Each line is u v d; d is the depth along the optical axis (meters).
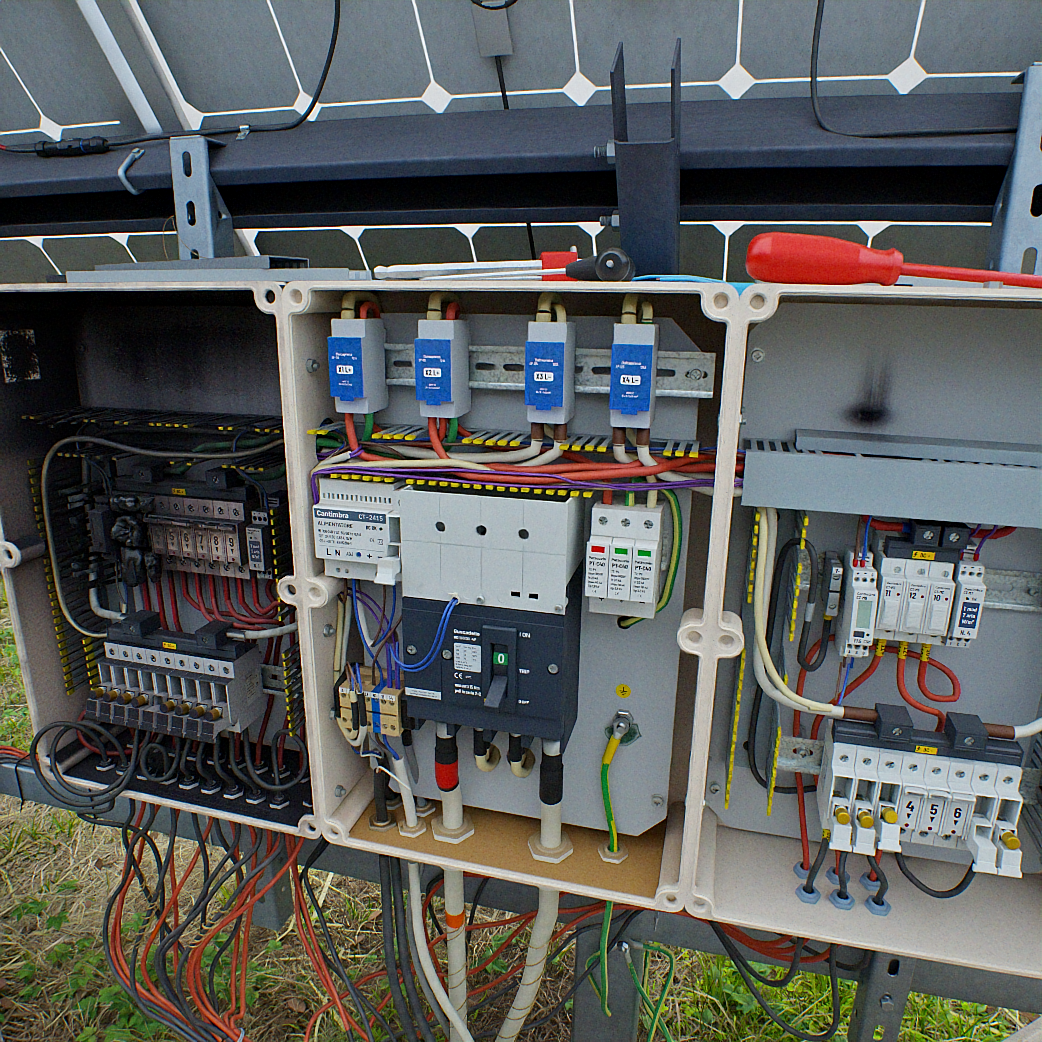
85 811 0.890
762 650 0.608
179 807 0.795
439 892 1.014
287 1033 1.399
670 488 0.624
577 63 0.753
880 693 0.690
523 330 0.631
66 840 1.915
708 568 0.578
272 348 0.757
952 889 0.644
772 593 0.671
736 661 0.710
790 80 0.723
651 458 0.589
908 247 0.838
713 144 0.667
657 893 0.668
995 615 0.646
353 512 0.646
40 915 1.665
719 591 0.580
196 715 0.743
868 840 0.591
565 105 0.790
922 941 0.631
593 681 0.700
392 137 0.766
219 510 0.763
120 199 0.940
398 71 0.797
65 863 1.843
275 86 0.838
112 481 0.843
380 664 0.756
